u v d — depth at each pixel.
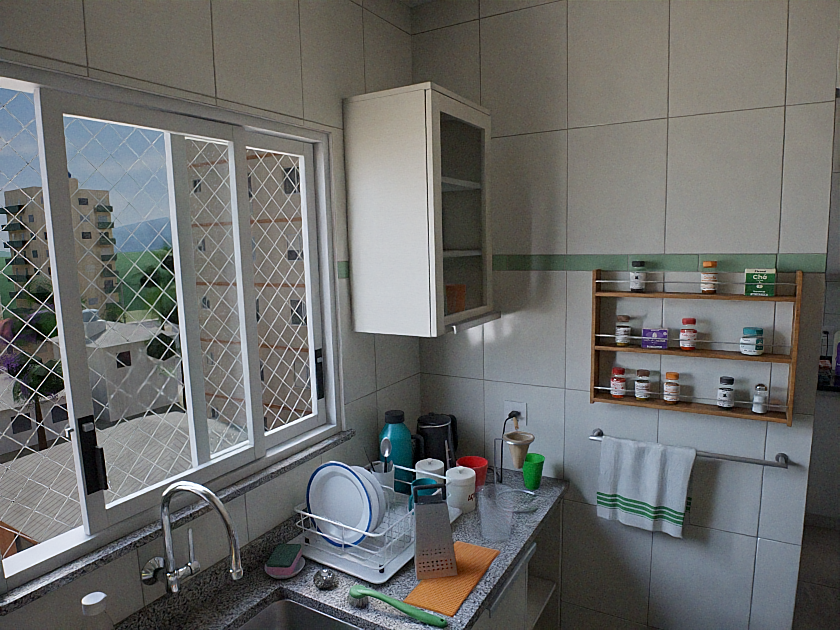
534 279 1.888
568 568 1.967
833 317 3.370
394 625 1.208
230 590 1.343
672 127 1.610
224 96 1.298
